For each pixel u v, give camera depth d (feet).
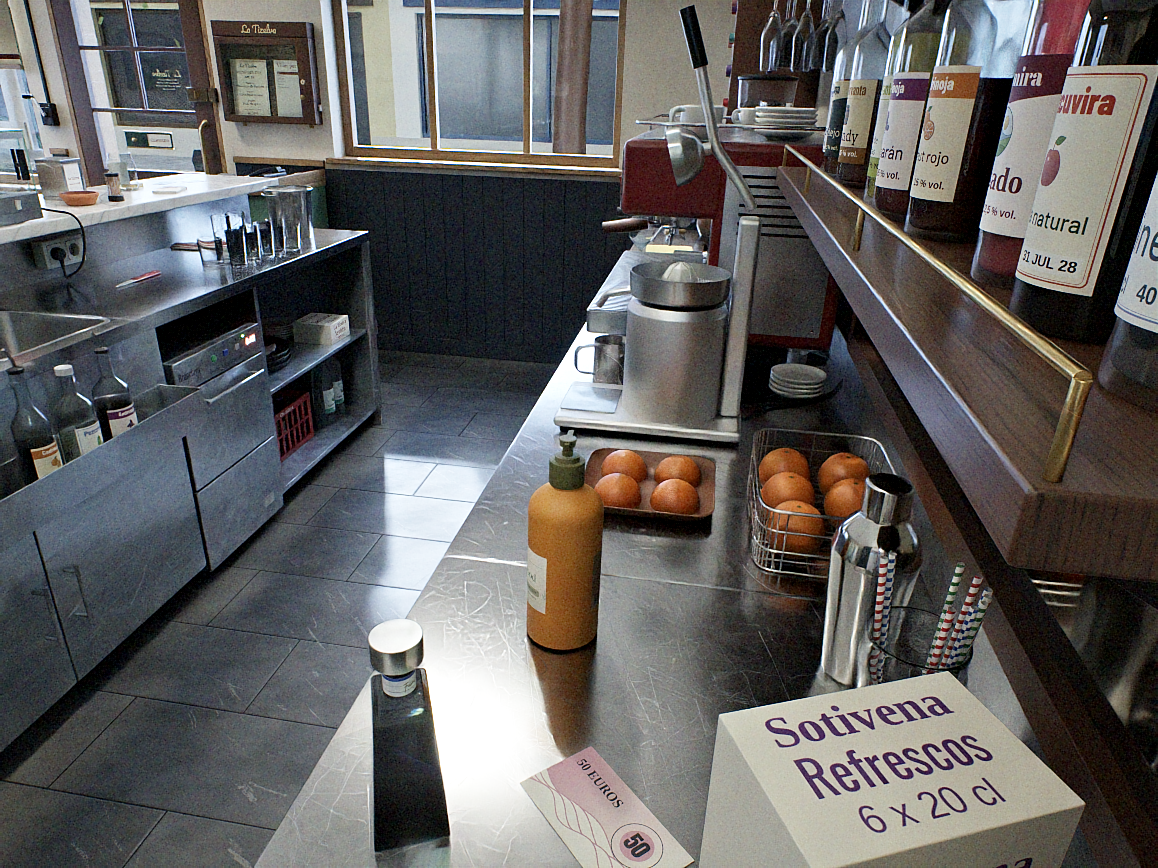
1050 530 0.827
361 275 11.135
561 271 14.374
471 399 13.267
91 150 15.071
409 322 15.299
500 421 12.425
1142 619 1.715
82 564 6.313
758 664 2.723
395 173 14.186
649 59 12.766
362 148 14.591
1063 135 1.281
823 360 5.872
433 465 10.910
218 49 13.630
